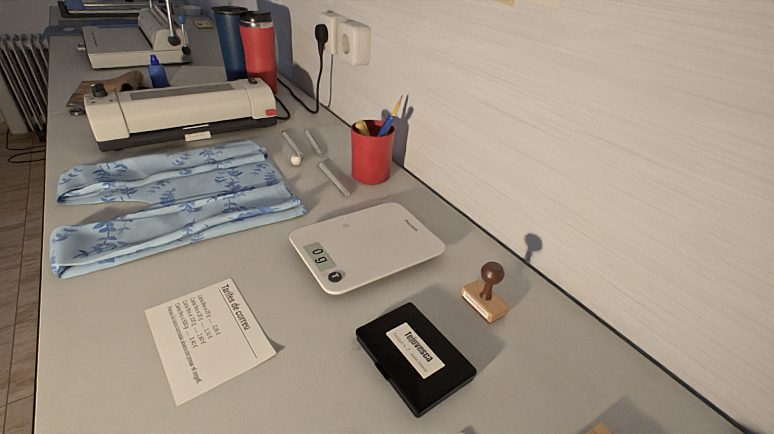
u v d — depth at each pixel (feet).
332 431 1.303
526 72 1.785
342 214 2.283
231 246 1.996
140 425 1.280
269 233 2.099
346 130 3.225
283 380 1.435
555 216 1.856
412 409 1.354
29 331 4.953
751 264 1.284
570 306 1.826
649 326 1.618
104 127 2.554
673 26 1.291
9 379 4.451
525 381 1.500
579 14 1.527
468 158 2.242
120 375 1.410
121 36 4.424
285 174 2.598
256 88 3.023
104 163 2.433
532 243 2.014
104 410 1.310
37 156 8.291
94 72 3.895
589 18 1.500
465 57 2.065
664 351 1.594
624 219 1.587
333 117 3.423
